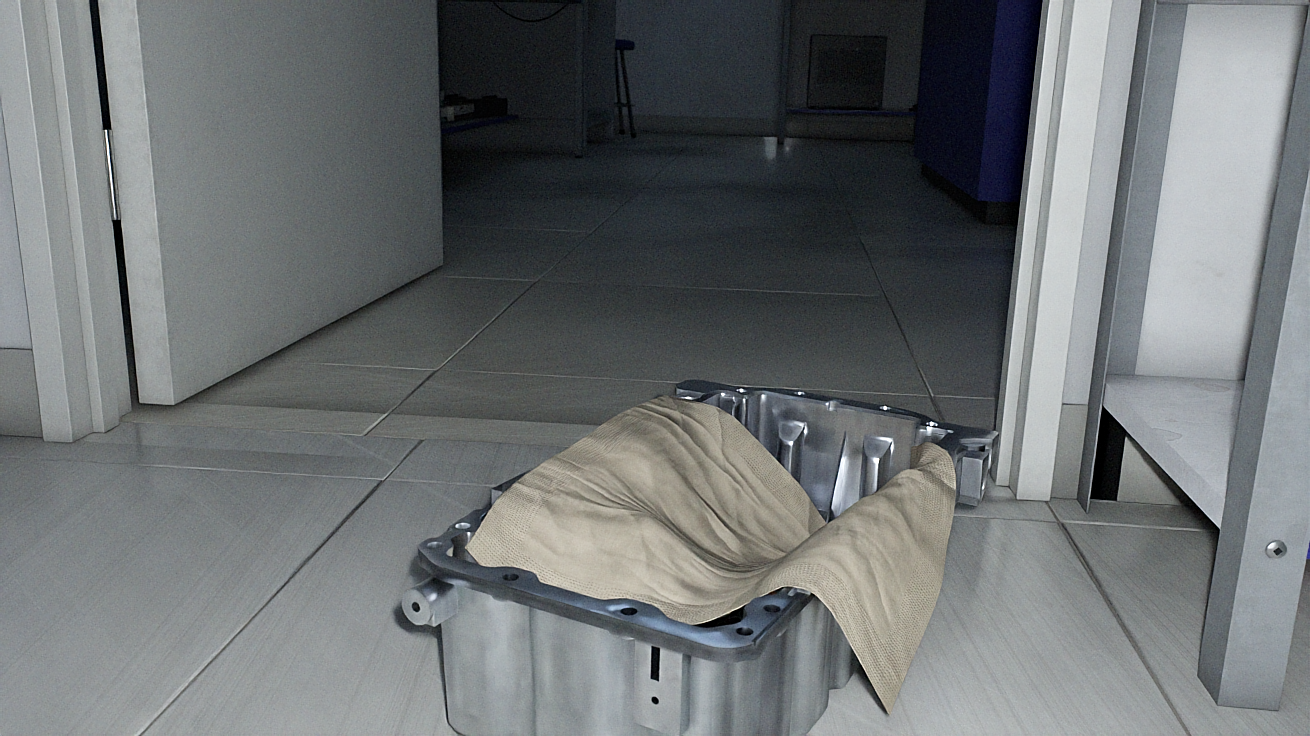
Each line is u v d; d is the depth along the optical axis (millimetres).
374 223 1734
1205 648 728
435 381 1359
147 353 1203
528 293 1879
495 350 1510
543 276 2039
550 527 687
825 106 5753
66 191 1086
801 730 655
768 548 814
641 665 557
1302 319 641
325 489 1015
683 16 5958
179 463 1071
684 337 1609
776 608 577
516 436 1170
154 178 1154
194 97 1219
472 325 1647
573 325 1663
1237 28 926
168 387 1209
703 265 2179
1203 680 729
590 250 2316
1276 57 929
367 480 1039
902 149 5360
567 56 4507
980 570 887
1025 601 837
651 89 6070
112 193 1155
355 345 1517
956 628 794
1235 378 998
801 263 2229
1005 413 1047
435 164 1995
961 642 775
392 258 1817
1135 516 1002
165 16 1158
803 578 604
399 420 1212
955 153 3205
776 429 950
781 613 571
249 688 697
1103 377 973
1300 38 924
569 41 4491
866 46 5658
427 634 766
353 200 1651
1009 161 2790
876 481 907
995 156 2790
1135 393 944
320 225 1546
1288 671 750
